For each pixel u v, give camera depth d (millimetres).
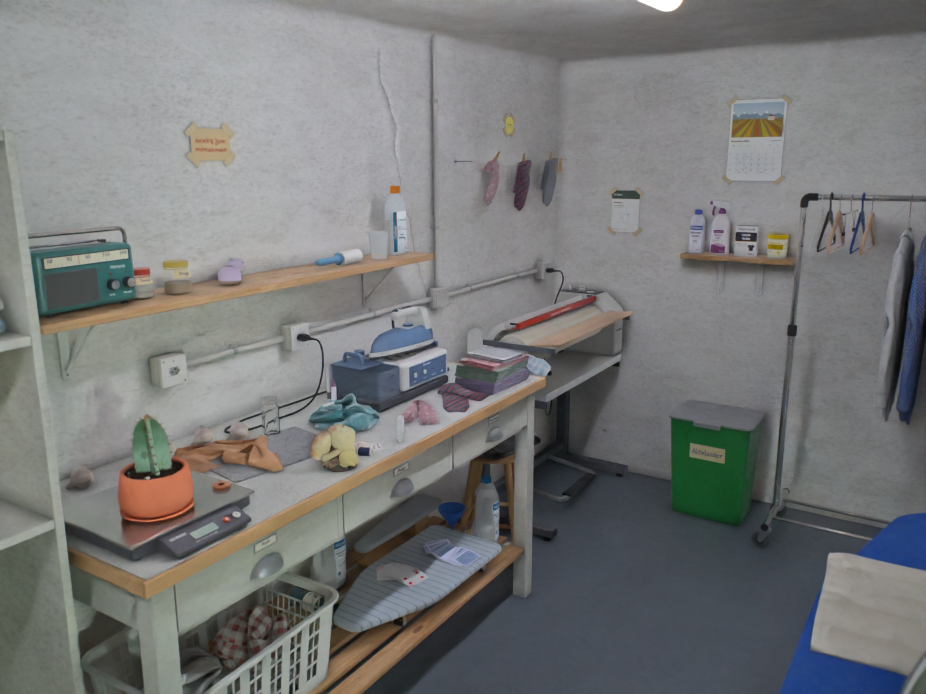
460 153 3408
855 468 3685
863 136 3409
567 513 3818
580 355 4117
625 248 4086
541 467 4377
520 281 3995
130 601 1676
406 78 3027
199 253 2319
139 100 2100
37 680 1785
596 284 4214
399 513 3085
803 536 3587
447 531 3001
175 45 2173
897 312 2988
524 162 3700
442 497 3616
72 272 1841
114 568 1605
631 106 3927
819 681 1255
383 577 2665
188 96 2226
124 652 2272
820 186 3536
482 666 2688
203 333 2366
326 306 2807
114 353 2130
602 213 4116
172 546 1638
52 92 1908
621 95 3944
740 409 3769
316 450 2063
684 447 3726
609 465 4259
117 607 1709
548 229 4192
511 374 2827
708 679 2621
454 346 3554
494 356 2792
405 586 2623
